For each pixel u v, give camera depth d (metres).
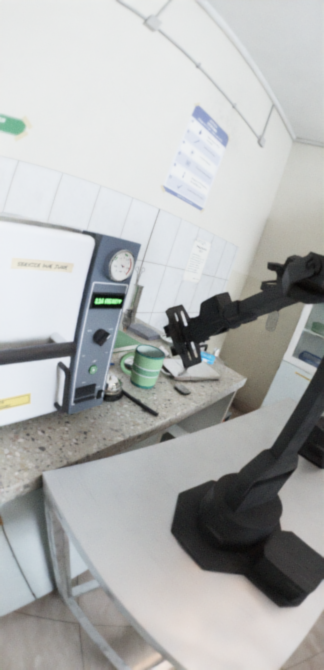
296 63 1.003
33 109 0.583
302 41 0.759
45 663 0.328
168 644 0.179
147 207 1.266
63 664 0.359
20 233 0.309
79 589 0.661
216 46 0.910
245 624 0.223
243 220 2.087
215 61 0.988
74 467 0.424
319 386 0.297
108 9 0.421
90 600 0.708
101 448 0.517
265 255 2.491
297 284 0.315
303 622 0.224
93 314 0.494
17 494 0.355
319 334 1.987
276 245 2.420
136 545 0.322
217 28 0.808
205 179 1.502
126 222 1.212
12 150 0.626
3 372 0.375
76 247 0.399
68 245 0.385
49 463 0.423
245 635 0.205
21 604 0.486
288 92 1.389
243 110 1.408
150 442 0.729
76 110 0.710
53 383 0.477
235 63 1.089
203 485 0.480
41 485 0.400
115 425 0.603
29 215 0.816
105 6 0.400
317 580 0.264
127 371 0.801
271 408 0.915
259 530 0.328
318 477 0.603
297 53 0.894
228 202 1.808
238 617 0.234
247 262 2.481
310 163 2.101
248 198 1.995
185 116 1.117
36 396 0.453
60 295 0.416
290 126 1.896
